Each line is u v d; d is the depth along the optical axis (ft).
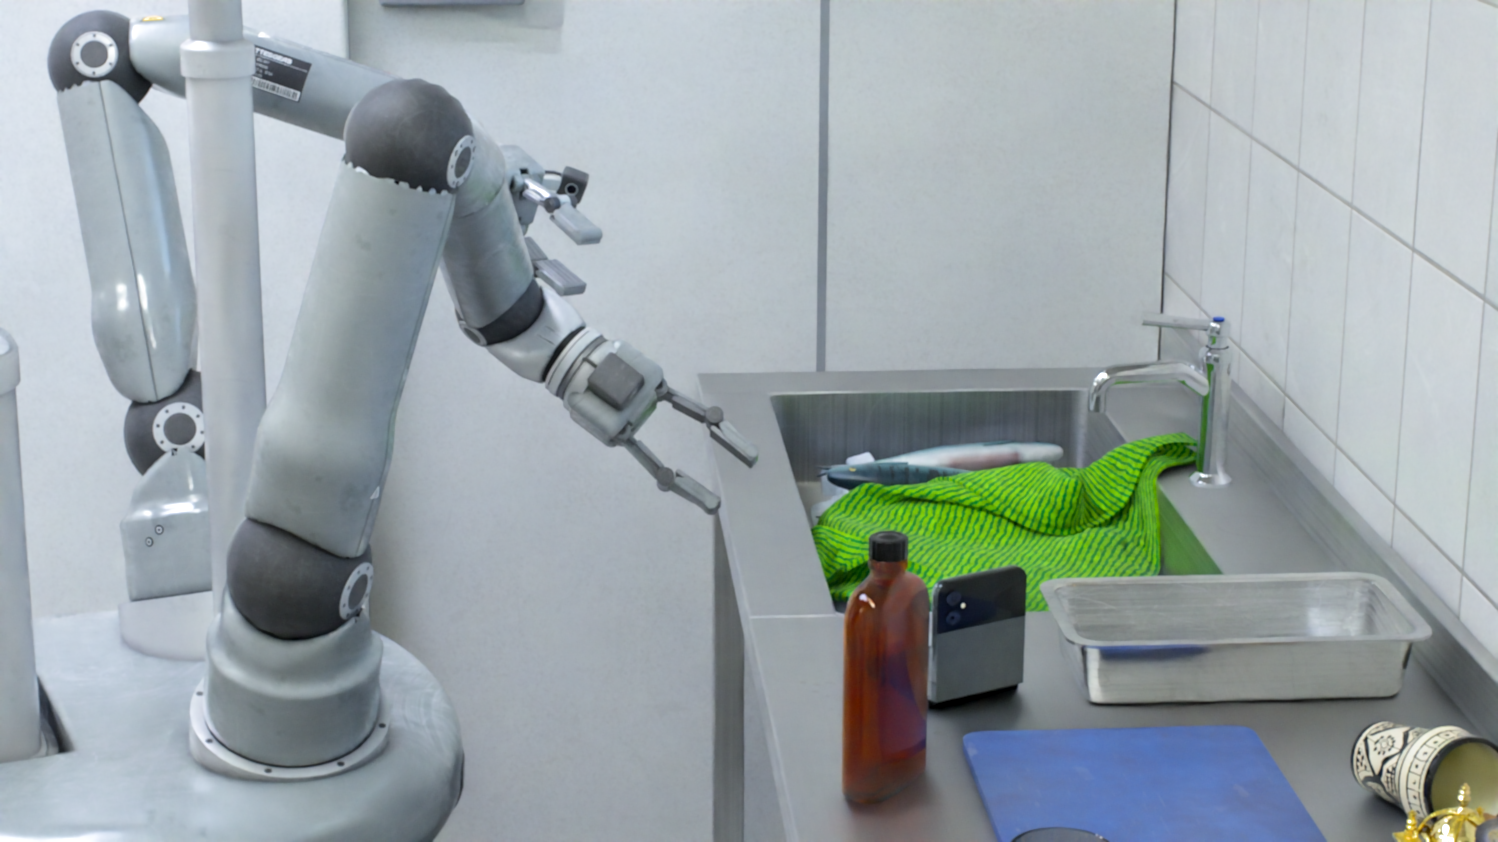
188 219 11.107
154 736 7.100
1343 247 9.088
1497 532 7.654
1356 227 8.939
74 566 11.473
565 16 11.240
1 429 6.824
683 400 7.241
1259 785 7.196
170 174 7.896
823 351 11.710
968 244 11.632
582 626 11.975
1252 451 10.054
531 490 11.787
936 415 11.139
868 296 11.662
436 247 6.474
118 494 11.401
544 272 7.603
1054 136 11.531
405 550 11.819
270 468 6.527
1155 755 7.387
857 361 11.737
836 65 11.379
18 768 6.899
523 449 11.734
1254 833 6.906
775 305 11.642
